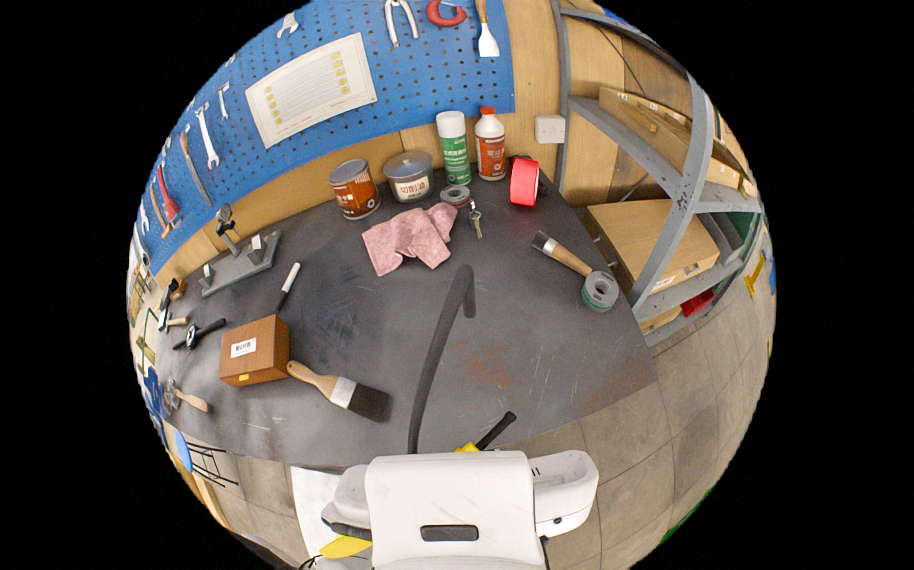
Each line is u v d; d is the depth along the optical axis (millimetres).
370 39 367
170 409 398
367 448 389
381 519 78
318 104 481
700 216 825
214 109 307
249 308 578
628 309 460
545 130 658
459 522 76
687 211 321
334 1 186
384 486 84
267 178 601
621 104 411
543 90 573
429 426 403
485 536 72
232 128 411
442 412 413
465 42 421
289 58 324
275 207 713
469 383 434
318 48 336
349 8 244
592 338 444
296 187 685
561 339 452
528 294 507
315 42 315
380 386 447
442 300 522
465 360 456
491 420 398
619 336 436
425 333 490
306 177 670
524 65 502
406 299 532
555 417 384
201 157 412
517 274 533
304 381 462
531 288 513
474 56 461
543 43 429
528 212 621
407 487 83
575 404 389
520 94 585
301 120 501
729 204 312
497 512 77
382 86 497
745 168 589
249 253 597
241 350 446
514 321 482
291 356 493
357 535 114
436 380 443
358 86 476
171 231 527
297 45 296
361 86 478
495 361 448
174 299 677
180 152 320
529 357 444
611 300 441
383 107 549
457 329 487
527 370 433
